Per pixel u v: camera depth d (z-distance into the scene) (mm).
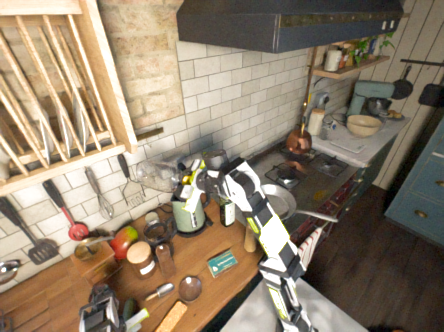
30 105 669
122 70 796
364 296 1626
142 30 786
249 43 628
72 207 875
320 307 828
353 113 2087
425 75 1936
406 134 2214
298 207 1208
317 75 1731
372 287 1678
